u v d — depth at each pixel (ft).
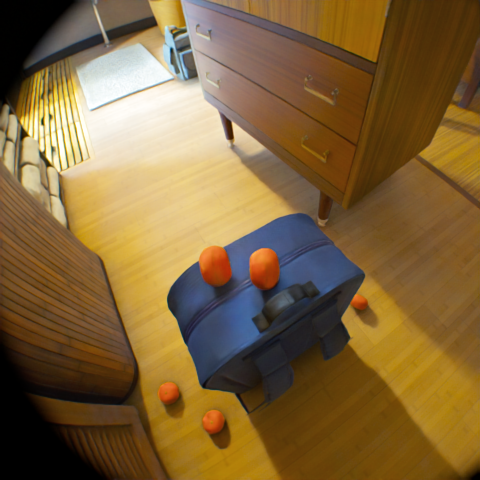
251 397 2.152
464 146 3.956
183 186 3.475
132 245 2.975
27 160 2.667
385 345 2.381
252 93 2.526
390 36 1.258
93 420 1.378
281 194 3.393
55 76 5.645
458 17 1.526
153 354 2.331
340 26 1.432
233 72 2.563
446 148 3.915
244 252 1.290
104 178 3.581
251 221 3.158
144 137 4.071
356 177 2.086
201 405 2.109
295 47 1.783
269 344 1.166
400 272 2.787
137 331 2.443
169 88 4.917
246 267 1.244
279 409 2.102
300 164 2.590
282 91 2.172
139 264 2.842
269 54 2.023
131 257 2.889
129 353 2.253
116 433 1.521
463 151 3.887
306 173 2.598
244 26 2.039
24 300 1.270
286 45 1.833
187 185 3.484
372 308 2.576
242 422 2.044
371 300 2.621
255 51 2.127
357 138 1.846
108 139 4.075
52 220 2.119
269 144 2.833
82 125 4.335
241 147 3.902
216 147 3.905
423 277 2.752
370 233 3.060
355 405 2.111
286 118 2.344
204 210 3.252
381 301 2.614
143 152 3.869
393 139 2.101
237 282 1.202
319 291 1.173
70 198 3.384
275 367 1.237
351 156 1.993
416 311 2.552
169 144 3.959
